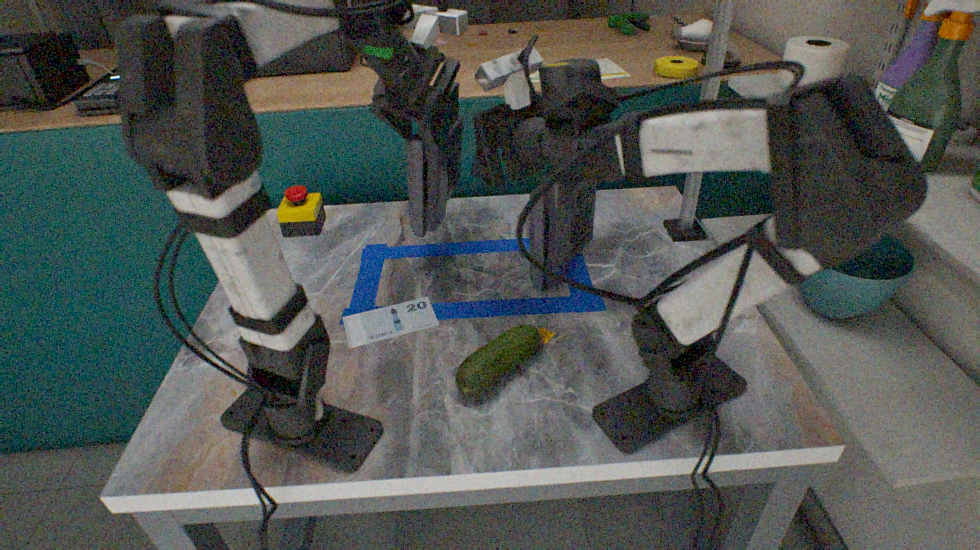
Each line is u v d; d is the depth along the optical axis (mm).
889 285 874
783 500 728
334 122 1124
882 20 992
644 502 1399
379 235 1049
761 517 749
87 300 1304
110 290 1295
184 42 415
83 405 1493
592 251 985
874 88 1000
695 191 966
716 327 582
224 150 449
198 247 1255
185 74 421
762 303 1026
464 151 1189
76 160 1112
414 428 689
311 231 1049
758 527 763
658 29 1522
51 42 1183
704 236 997
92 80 1315
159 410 723
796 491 717
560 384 740
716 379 724
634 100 1163
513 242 1016
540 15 3426
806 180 412
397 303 886
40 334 1346
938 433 779
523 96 711
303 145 1145
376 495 649
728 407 700
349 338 822
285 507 670
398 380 754
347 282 934
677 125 516
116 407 1509
